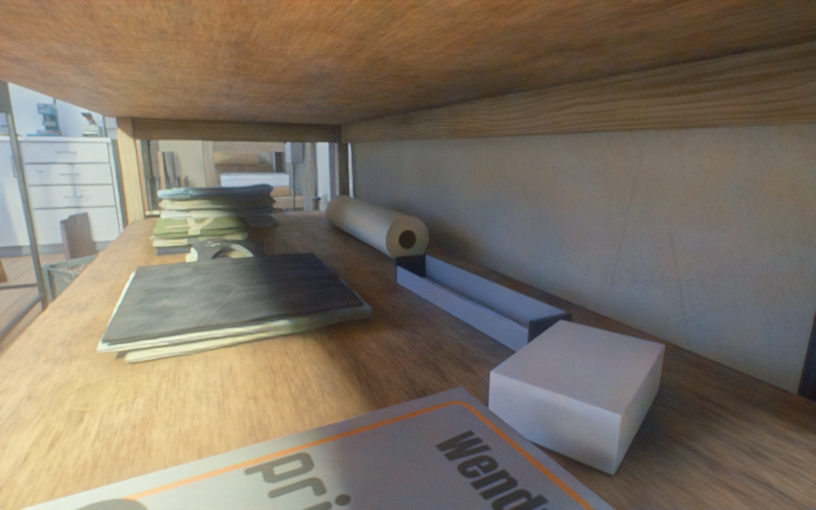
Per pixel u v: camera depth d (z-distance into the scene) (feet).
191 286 2.119
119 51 1.526
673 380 1.517
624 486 1.027
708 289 1.782
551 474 0.794
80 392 1.392
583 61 1.612
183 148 11.397
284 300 1.950
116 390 1.407
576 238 2.404
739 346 1.694
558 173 2.483
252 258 2.681
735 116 1.475
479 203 3.226
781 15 1.054
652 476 1.060
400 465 0.813
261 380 1.485
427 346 1.767
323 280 2.282
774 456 1.135
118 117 4.584
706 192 1.756
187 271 2.384
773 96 1.373
